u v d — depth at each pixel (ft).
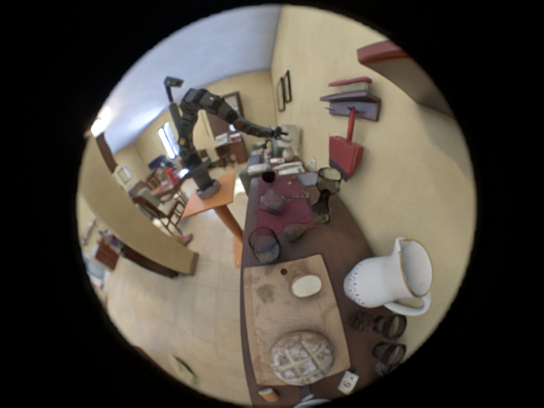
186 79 2.502
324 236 1.142
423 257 0.213
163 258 2.063
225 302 2.538
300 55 0.971
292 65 1.554
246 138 9.488
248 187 4.952
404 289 0.179
